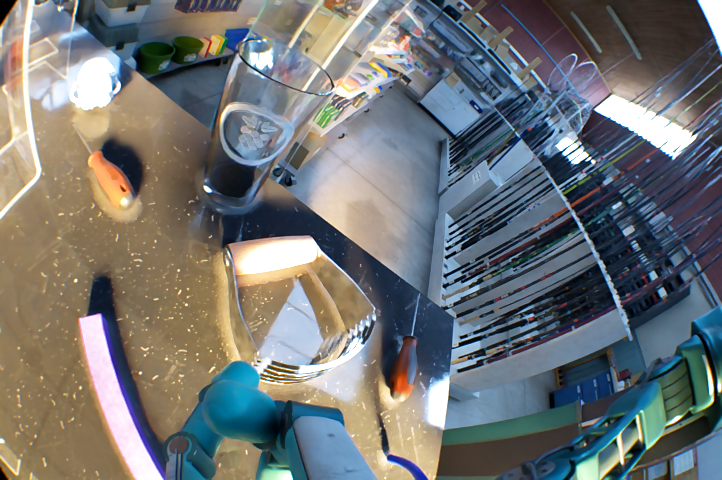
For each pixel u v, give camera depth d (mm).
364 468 51
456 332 1811
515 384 2239
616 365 2448
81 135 141
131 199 162
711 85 1171
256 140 184
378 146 2943
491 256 2095
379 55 1974
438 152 4332
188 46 1470
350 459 54
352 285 250
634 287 2641
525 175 2057
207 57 1671
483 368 1332
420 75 5350
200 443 76
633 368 2190
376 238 2041
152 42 1114
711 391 129
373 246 1970
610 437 164
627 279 988
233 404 69
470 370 1395
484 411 1770
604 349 2759
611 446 165
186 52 1357
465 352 1758
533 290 1618
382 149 2965
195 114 1487
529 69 4625
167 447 66
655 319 2241
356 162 2449
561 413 482
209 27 1573
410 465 173
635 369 2155
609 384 1974
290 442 62
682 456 846
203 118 1520
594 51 4329
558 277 1498
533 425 521
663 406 187
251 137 181
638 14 1751
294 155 1615
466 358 1381
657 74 2500
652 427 164
